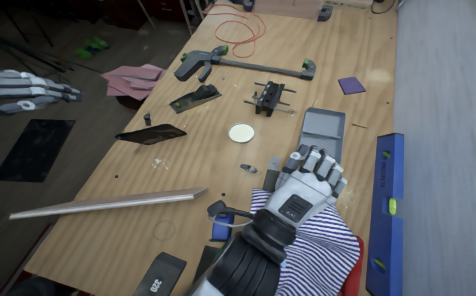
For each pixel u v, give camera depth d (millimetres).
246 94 449
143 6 1587
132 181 364
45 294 363
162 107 437
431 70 358
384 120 411
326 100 436
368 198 342
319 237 262
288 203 193
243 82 465
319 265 269
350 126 406
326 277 253
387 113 418
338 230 259
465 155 247
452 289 211
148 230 326
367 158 374
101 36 1777
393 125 408
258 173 366
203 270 299
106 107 1422
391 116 415
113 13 1613
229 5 597
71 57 1663
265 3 545
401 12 553
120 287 293
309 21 560
